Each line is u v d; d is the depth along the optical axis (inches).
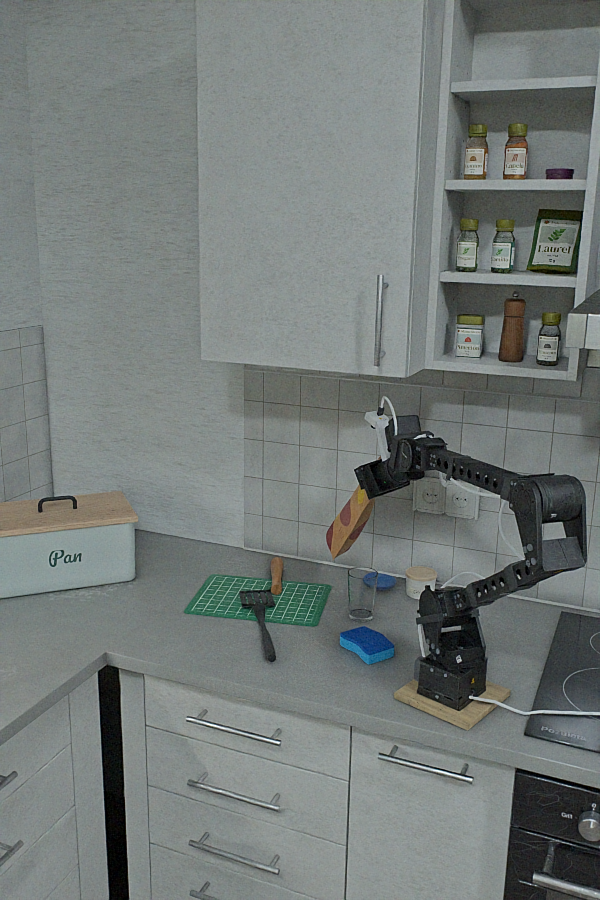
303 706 61.30
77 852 70.17
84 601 76.16
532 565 47.92
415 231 62.34
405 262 62.37
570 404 72.55
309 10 60.81
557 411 73.11
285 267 66.13
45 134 86.96
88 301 89.70
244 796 65.47
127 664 66.93
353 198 62.76
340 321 65.41
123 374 90.14
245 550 88.52
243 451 86.62
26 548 75.85
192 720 65.50
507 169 64.71
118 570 79.65
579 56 65.73
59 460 96.28
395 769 61.37
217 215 67.35
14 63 84.32
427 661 60.50
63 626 71.46
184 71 79.48
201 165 66.88
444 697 59.63
